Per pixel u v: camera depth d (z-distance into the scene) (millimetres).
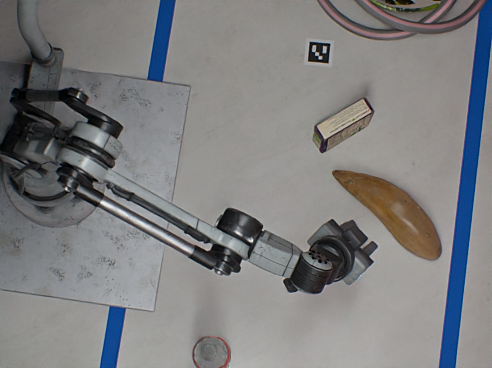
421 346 1627
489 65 1719
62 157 1274
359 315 1637
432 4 1694
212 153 1690
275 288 1646
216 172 1683
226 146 1692
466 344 1628
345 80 1714
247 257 1336
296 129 1697
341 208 1671
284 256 1322
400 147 1691
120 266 1643
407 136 1695
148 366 1622
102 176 1283
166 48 1725
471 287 1646
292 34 1730
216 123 1700
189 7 1740
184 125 1693
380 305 1640
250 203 1673
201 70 1718
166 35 1730
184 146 1692
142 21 1735
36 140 1390
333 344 1628
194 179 1681
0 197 1666
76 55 1723
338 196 1675
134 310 1639
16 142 1439
